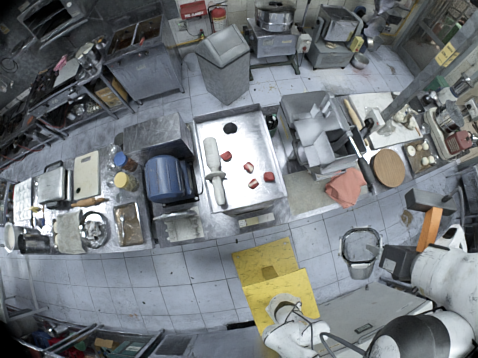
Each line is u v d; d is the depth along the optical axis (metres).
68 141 2.021
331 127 0.788
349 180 1.002
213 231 0.949
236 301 1.557
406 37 2.179
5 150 1.772
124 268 1.609
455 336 0.081
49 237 0.929
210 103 2.139
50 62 1.450
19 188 1.013
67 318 1.320
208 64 1.622
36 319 1.118
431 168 1.050
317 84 2.239
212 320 1.489
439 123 1.009
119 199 0.985
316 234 1.745
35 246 0.760
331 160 0.645
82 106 1.913
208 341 1.176
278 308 0.753
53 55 1.394
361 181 1.007
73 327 1.194
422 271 0.191
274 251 1.690
